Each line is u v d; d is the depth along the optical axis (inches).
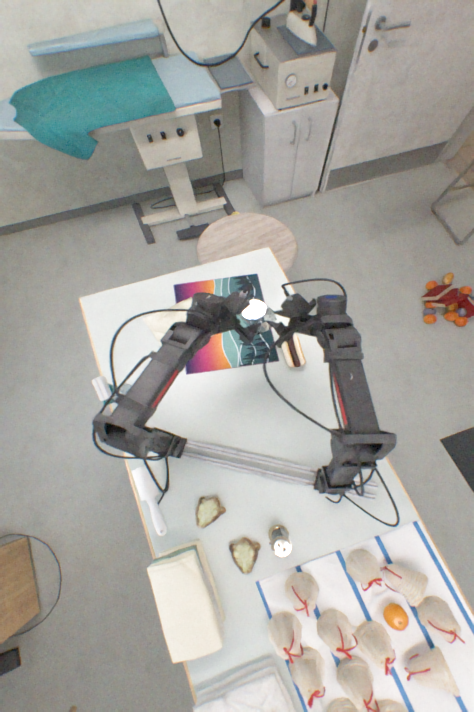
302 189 89.60
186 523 34.56
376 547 33.69
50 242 89.74
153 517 33.52
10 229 89.46
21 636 59.38
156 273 86.14
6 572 56.42
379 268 86.41
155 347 41.52
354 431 20.69
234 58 61.37
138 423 20.48
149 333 42.20
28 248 89.07
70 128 54.26
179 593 28.89
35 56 54.42
